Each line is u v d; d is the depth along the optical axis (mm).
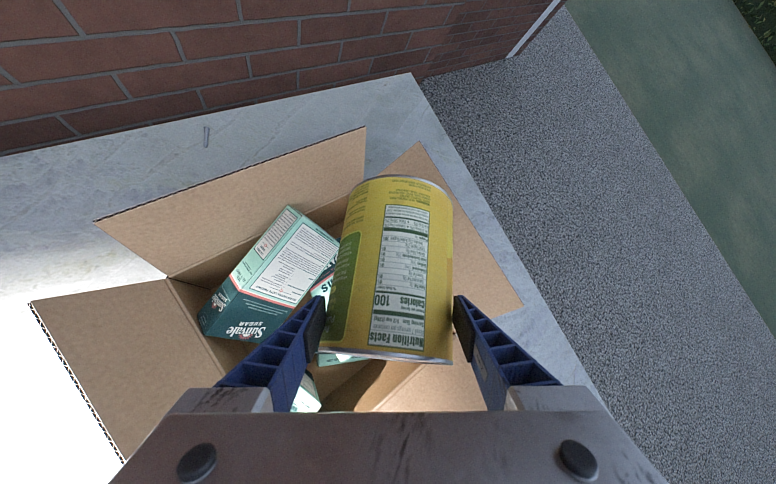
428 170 365
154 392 226
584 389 79
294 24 526
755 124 4046
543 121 2173
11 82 383
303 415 59
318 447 52
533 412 60
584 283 1882
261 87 621
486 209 724
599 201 2177
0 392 351
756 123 4074
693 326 2216
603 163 2331
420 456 51
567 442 52
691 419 1931
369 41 667
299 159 296
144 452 51
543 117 2186
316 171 326
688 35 3954
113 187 446
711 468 1881
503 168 1876
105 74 435
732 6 5296
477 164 1797
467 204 705
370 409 346
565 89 2405
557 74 2418
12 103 406
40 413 358
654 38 3460
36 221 403
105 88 453
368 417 59
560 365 685
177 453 51
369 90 683
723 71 4121
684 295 2279
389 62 779
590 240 2018
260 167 271
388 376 408
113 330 225
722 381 2173
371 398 373
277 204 325
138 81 471
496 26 1701
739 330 2453
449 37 1550
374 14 602
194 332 289
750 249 2956
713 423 2006
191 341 281
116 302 239
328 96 636
